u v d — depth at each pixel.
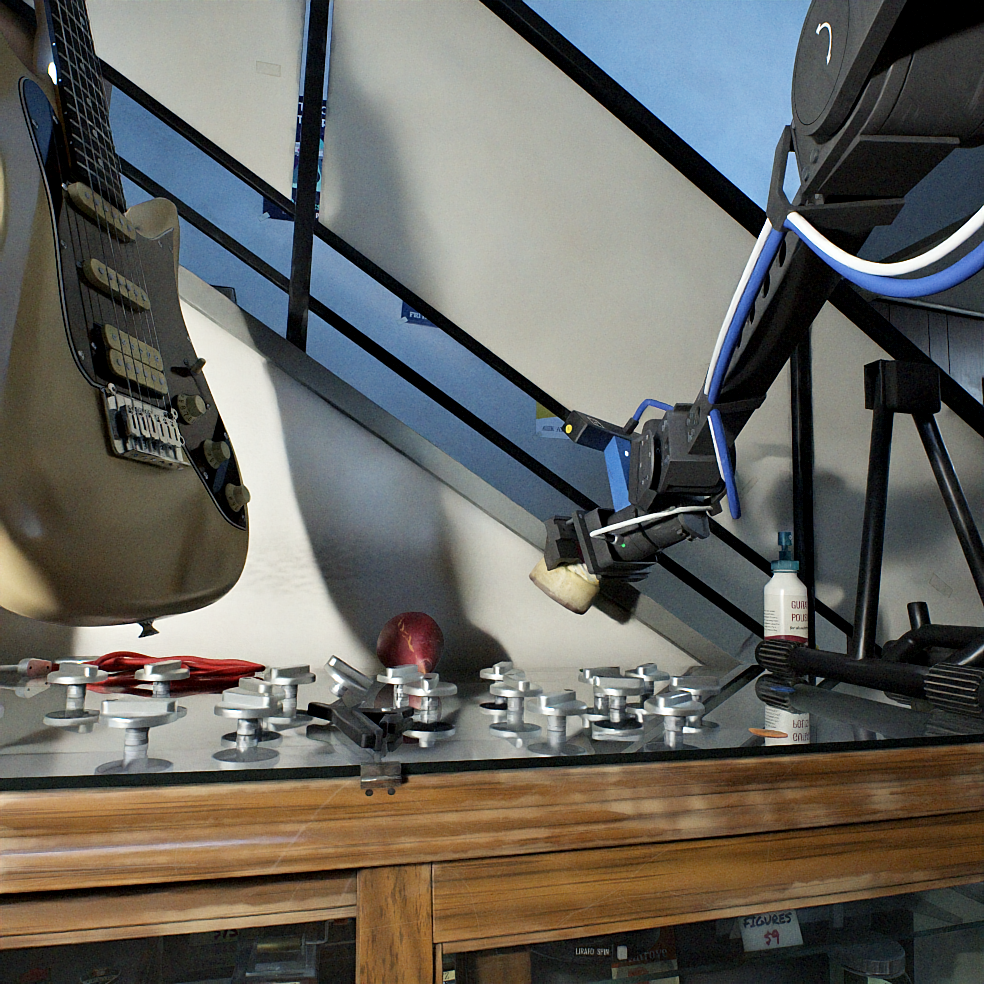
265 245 2.153
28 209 0.438
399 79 1.100
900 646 0.681
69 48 0.523
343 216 1.052
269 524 0.804
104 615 0.423
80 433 0.430
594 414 1.139
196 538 0.534
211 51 1.020
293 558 0.808
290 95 1.047
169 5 1.009
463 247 1.102
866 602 0.727
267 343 0.812
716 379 0.476
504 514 0.874
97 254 0.499
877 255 2.517
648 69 2.625
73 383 0.437
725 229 1.250
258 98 1.033
